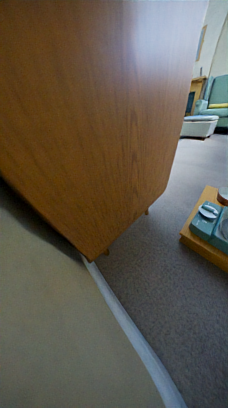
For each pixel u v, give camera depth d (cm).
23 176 8.4
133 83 11.4
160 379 12.6
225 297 24.4
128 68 10.2
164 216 51.3
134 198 25.3
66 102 8.2
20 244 8.8
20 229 10.3
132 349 14.2
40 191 10.0
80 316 9.5
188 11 11.5
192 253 35.7
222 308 22.8
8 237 7.9
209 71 161.4
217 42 136.6
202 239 31.5
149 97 14.2
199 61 162.2
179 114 22.8
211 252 28.1
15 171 7.9
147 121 16.2
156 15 9.1
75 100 8.5
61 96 7.7
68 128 9.2
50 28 5.4
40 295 7.0
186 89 20.2
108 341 10.3
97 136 11.6
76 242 17.4
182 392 15.6
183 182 71.4
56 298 8.4
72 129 9.5
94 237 20.6
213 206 36.0
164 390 12.0
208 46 144.0
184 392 15.6
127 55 9.4
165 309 25.5
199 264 32.5
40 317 5.6
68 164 10.8
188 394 15.5
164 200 60.3
